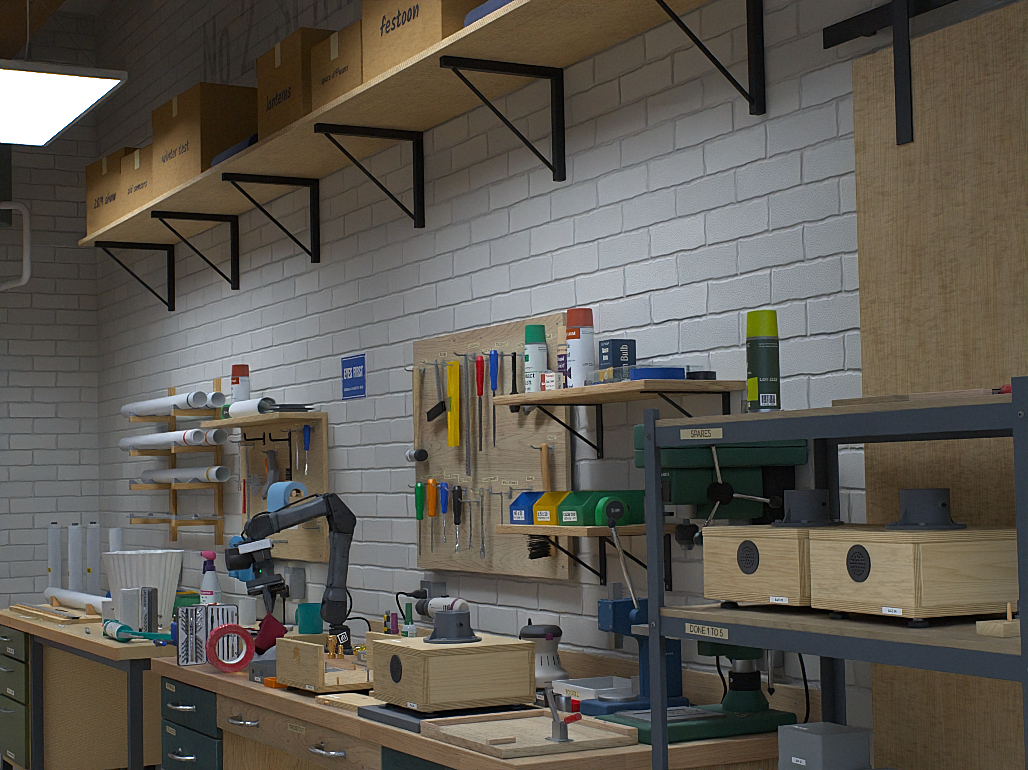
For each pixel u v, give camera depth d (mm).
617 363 3799
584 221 4099
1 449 7953
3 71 5569
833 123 3265
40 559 8009
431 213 4865
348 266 5411
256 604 6160
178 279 7033
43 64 5587
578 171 4126
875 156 3048
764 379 2684
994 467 2781
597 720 3172
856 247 3202
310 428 5611
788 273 3387
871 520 3052
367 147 5130
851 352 3213
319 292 5631
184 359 6952
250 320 6237
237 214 6342
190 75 6905
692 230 3689
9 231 8028
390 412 5112
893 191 3005
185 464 6931
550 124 4251
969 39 2839
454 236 4731
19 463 7989
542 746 2971
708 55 3408
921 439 2865
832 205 3266
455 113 4683
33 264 8072
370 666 4105
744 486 3238
